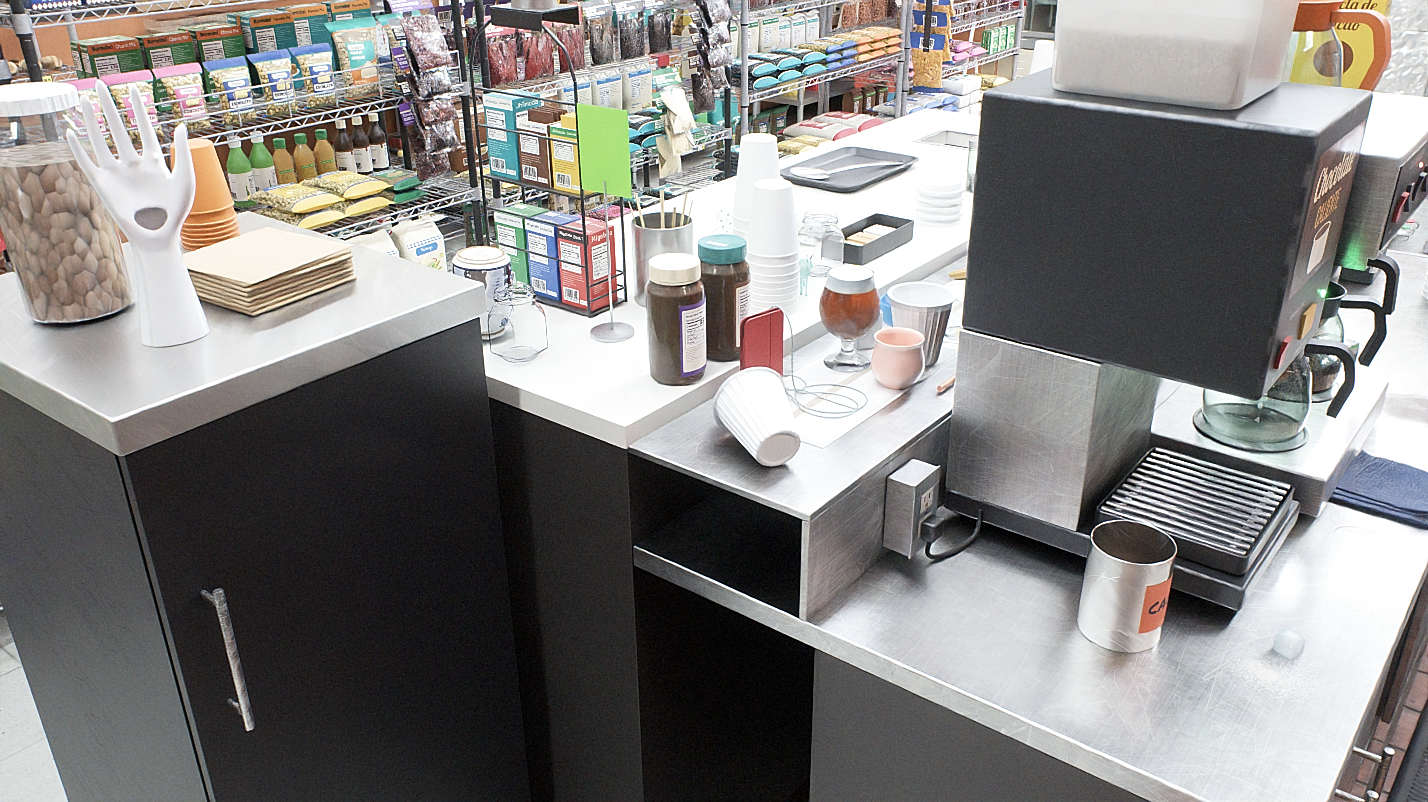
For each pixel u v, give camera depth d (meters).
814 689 1.546
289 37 3.334
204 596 1.351
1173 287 1.388
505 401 1.727
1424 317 2.403
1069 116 1.392
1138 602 1.402
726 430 1.627
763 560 1.625
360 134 3.691
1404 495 1.743
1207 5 7.820
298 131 5.300
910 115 3.283
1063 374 1.518
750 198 1.983
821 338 1.919
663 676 1.827
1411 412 2.015
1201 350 1.394
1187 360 1.409
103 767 1.705
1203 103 1.365
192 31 3.151
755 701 2.095
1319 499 1.677
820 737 1.559
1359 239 1.525
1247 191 1.298
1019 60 7.540
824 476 1.509
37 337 1.410
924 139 3.025
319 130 3.597
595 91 4.338
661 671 1.818
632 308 1.972
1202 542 1.510
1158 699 1.360
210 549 1.353
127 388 1.278
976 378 1.602
